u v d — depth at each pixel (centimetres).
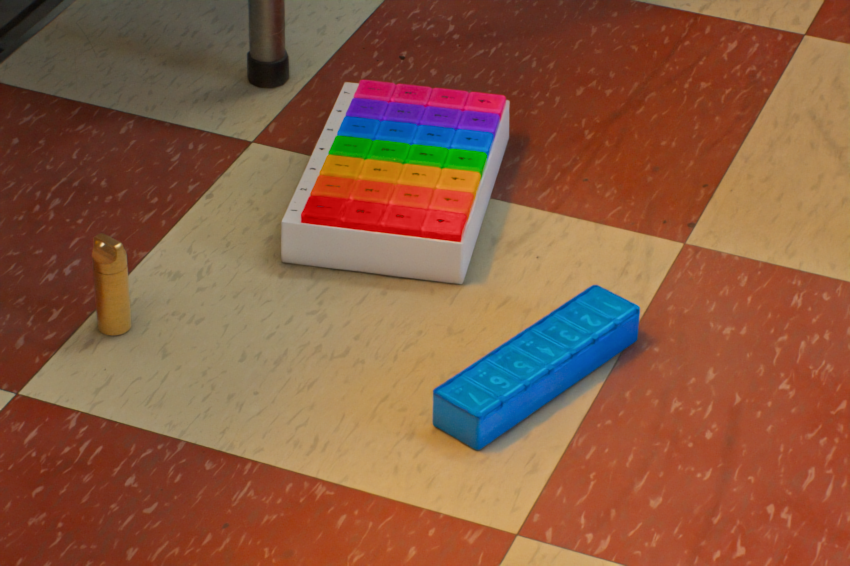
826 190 146.3
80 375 128.1
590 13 166.1
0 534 116.6
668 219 143.0
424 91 148.7
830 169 148.4
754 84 157.8
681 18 165.8
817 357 131.0
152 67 158.1
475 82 157.2
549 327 129.9
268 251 139.0
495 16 165.5
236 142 149.8
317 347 130.8
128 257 138.2
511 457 122.7
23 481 120.2
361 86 149.0
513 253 139.4
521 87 156.7
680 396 127.6
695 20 165.6
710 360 130.5
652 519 118.6
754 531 118.0
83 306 133.7
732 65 160.0
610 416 125.9
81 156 147.9
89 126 151.1
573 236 141.1
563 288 136.3
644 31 164.0
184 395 126.7
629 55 160.9
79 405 125.8
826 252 140.2
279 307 134.1
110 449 122.6
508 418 123.9
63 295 134.7
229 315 133.3
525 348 128.8
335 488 120.2
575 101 155.3
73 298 134.4
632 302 135.2
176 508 118.6
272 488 120.1
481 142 143.4
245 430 124.2
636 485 120.9
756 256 139.7
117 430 124.0
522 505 119.4
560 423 125.3
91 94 154.7
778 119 153.8
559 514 118.8
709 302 135.4
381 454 122.7
